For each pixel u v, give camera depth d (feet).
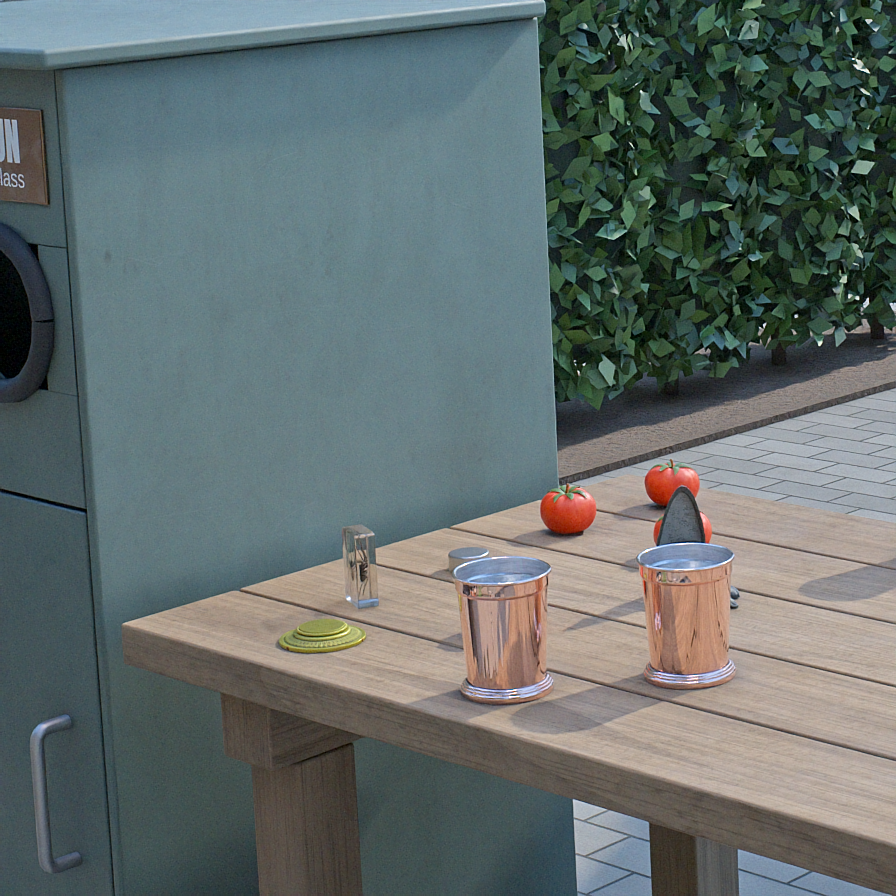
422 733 7.201
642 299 21.300
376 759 9.118
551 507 8.897
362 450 8.972
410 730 7.234
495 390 9.419
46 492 8.337
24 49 7.937
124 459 8.244
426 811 9.312
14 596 8.544
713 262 22.038
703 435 21.127
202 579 8.504
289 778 7.895
